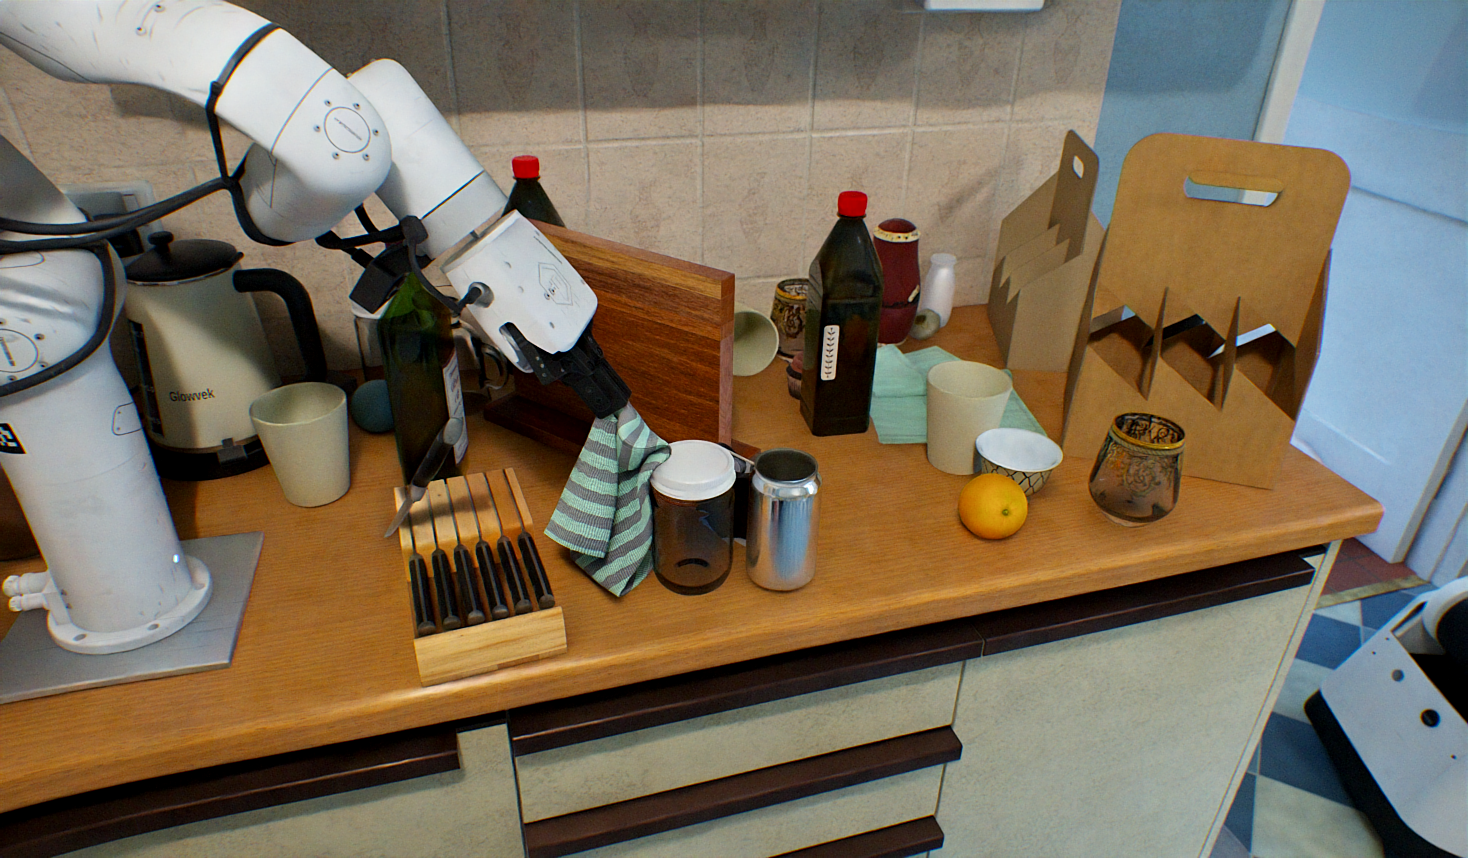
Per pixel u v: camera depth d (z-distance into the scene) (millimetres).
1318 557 1062
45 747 692
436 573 815
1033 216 1370
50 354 653
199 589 830
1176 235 1013
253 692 744
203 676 757
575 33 1118
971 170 1361
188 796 737
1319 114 2474
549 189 1196
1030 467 1014
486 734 821
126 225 598
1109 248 1040
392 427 1085
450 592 786
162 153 1048
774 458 859
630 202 1235
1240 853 1675
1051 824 1164
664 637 810
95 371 683
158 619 786
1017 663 991
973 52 1276
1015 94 1324
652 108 1186
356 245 691
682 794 926
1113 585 937
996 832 1135
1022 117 1345
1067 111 1361
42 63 562
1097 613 956
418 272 667
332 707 735
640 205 1241
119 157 1038
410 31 1065
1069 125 1373
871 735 977
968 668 971
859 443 1102
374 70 662
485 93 1121
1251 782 1815
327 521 945
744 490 890
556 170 1188
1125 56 1355
